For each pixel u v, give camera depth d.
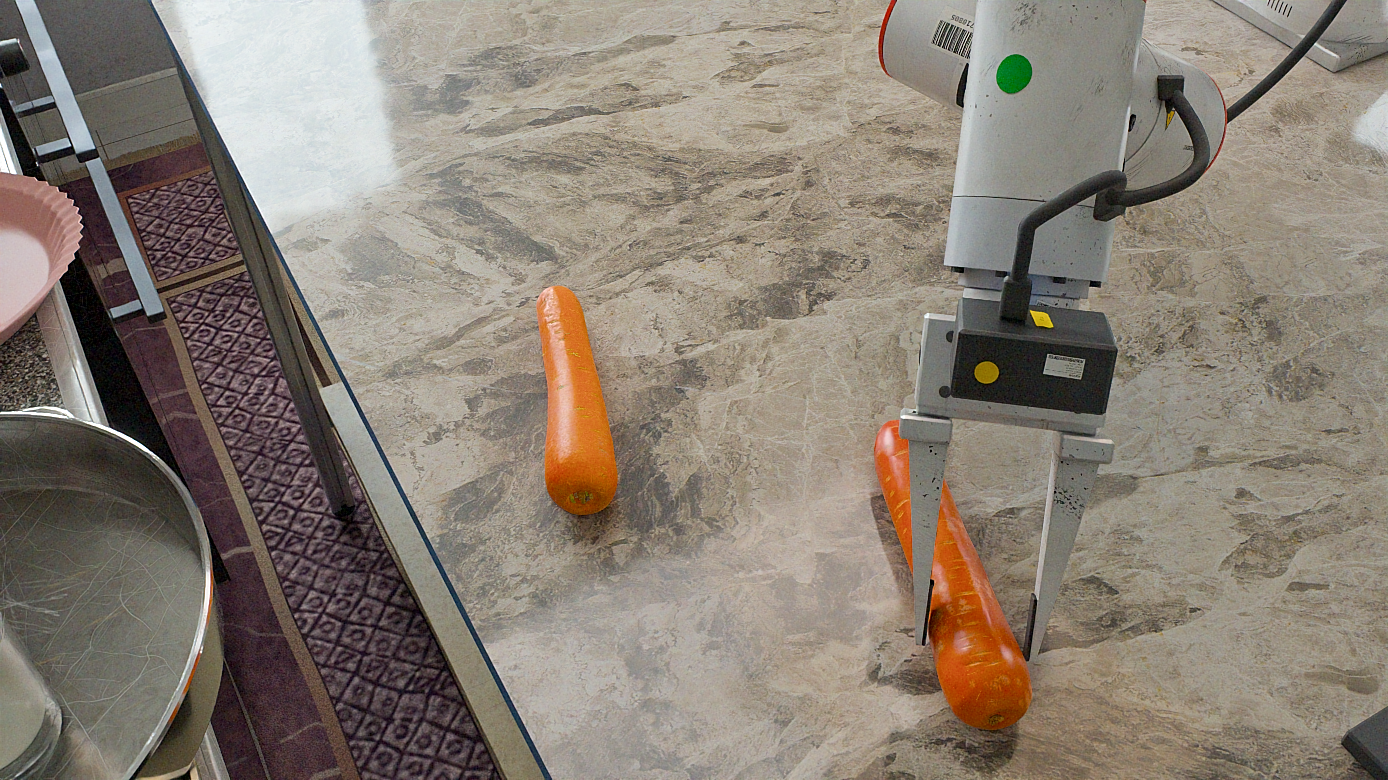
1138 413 0.808
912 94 1.059
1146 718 0.662
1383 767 0.628
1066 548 0.648
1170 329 0.860
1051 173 0.605
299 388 1.709
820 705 0.673
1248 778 0.638
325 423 1.769
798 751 0.655
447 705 1.679
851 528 0.752
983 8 0.627
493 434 0.810
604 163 1.004
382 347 0.868
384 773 1.615
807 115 1.042
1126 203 0.610
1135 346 0.850
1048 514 0.655
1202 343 0.850
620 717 0.671
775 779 0.645
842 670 0.687
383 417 0.823
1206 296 0.881
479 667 1.458
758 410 0.819
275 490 1.939
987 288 0.628
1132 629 0.700
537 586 0.729
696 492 0.774
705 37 1.128
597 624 0.711
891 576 0.728
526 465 0.792
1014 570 0.728
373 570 1.832
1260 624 0.700
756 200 0.967
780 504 0.766
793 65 1.093
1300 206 0.946
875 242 0.930
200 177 2.489
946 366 0.642
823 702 0.674
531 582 0.731
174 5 1.190
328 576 1.827
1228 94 1.047
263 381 2.100
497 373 0.848
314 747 1.642
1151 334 0.857
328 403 1.750
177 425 2.037
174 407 2.064
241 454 1.991
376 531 1.880
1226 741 0.652
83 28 2.491
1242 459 0.780
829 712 0.670
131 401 1.424
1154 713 0.664
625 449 0.799
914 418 0.647
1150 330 0.860
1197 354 0.843
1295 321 0.862
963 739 0.657
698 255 0.925
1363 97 1.039
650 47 1.119
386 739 1.647
